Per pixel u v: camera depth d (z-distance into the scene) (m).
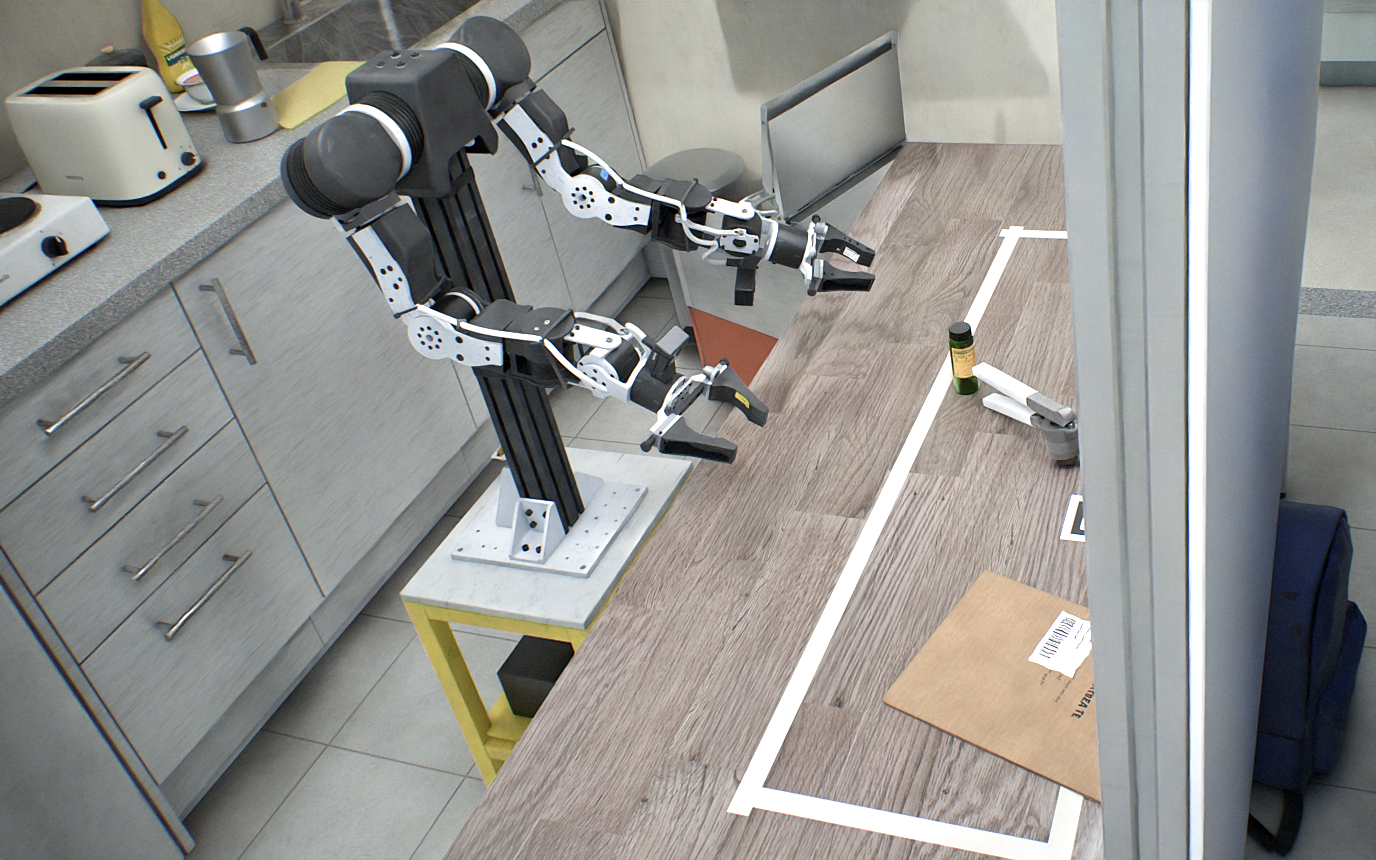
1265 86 0.678
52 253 2.007
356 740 2.374
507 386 1.877
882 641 1.408
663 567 1.550
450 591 1.958
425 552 2.789
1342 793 2.031
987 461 1.637
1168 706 0.552
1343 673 2.003
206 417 2.182
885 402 1.768
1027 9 2.904
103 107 2.121
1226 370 0.548
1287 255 1.212
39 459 1.896
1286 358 1.415
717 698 1.372
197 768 2.292
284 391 2.342
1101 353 0.462
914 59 3.059
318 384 2.419
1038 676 1.337
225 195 2.202
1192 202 0.418
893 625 1.426
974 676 1.347
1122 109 0.418
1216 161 0.435
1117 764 0.583
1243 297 0.625
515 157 2.932
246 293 2.244
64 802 1.921
